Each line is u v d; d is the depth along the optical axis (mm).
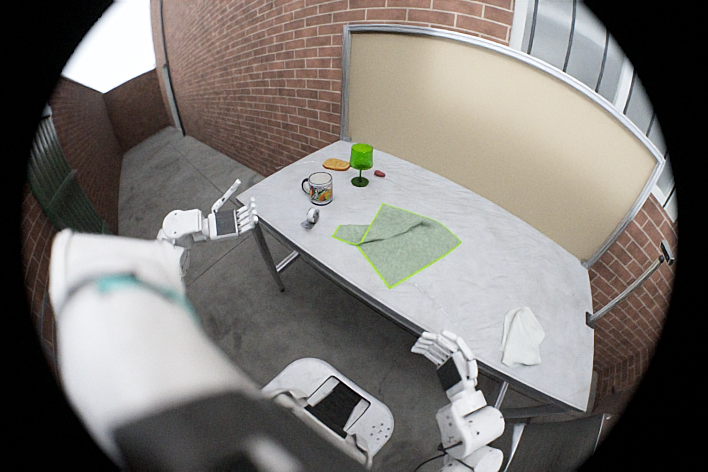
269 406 71
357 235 670
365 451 267
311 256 623
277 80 1283
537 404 705
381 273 581
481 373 963
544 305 482
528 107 498
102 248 92
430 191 858
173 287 102
